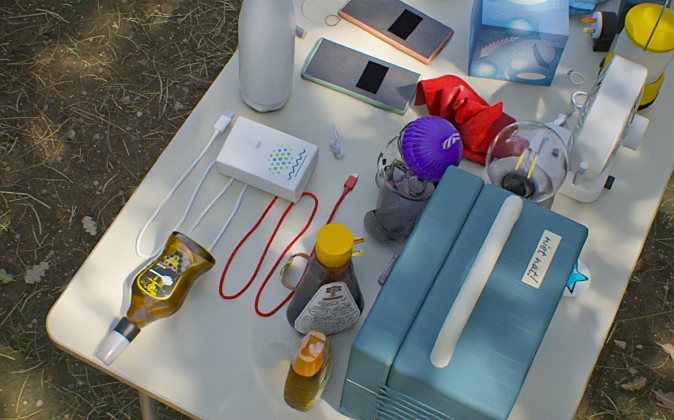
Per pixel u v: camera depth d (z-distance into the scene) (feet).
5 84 7.592
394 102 4.840
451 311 3.502
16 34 7.825
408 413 3.797
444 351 3.506
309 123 4.789
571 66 5.071
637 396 6.751
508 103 4.931
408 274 3.736
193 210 4.520
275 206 4.560
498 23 4.689
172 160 4.637
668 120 4.954
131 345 4.193
